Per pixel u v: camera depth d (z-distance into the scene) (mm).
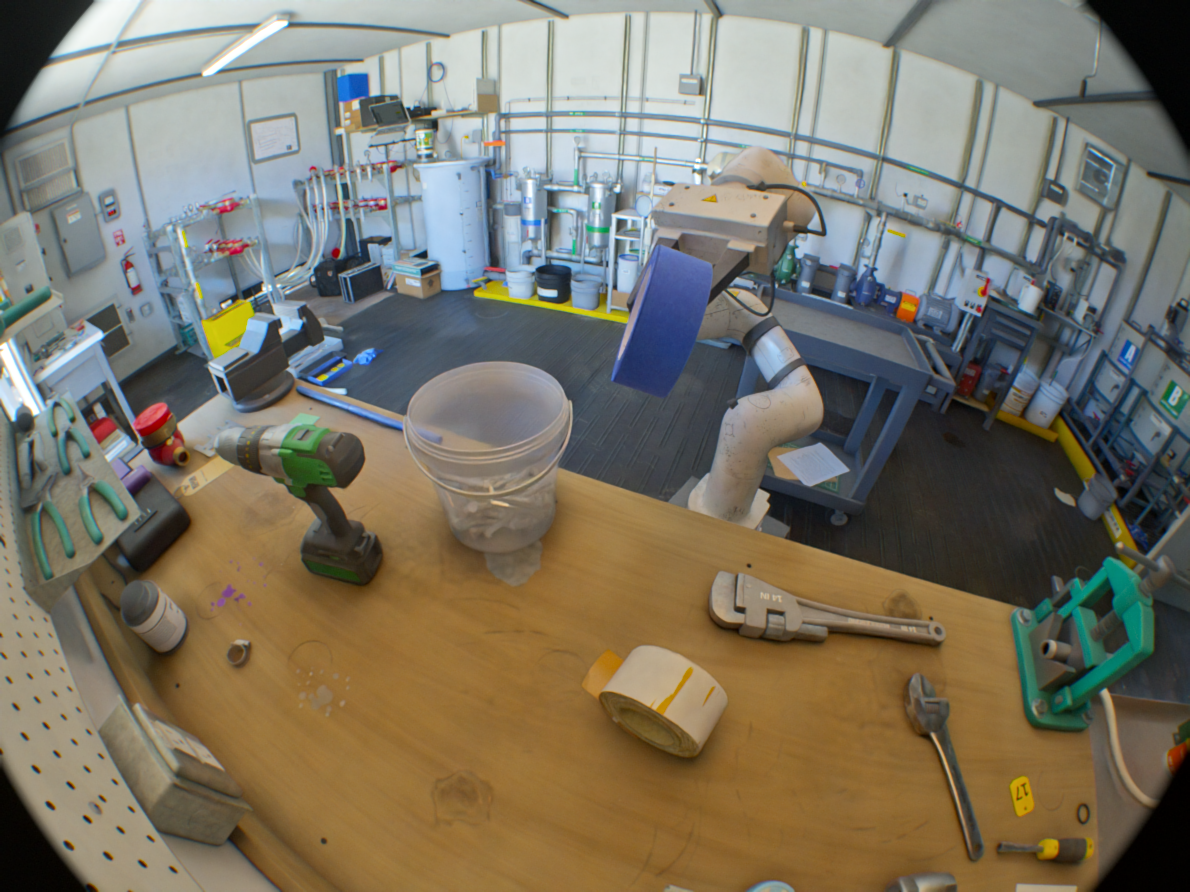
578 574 553
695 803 340
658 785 356
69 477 311
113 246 2136
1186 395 1100
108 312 2296
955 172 2120
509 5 2167
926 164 2201
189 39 1124
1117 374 1814
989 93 1625
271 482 647
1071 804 225
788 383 621
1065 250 1924
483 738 387
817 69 2145
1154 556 1121
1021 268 2121
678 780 359
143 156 2036
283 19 1415
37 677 115
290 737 352
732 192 407
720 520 630
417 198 3966
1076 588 377
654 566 566
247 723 351
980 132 1841
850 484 1744
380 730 379
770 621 470
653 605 521
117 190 1953
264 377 810
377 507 622
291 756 336
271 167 3356
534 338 3056
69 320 1945
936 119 1964
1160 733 276
